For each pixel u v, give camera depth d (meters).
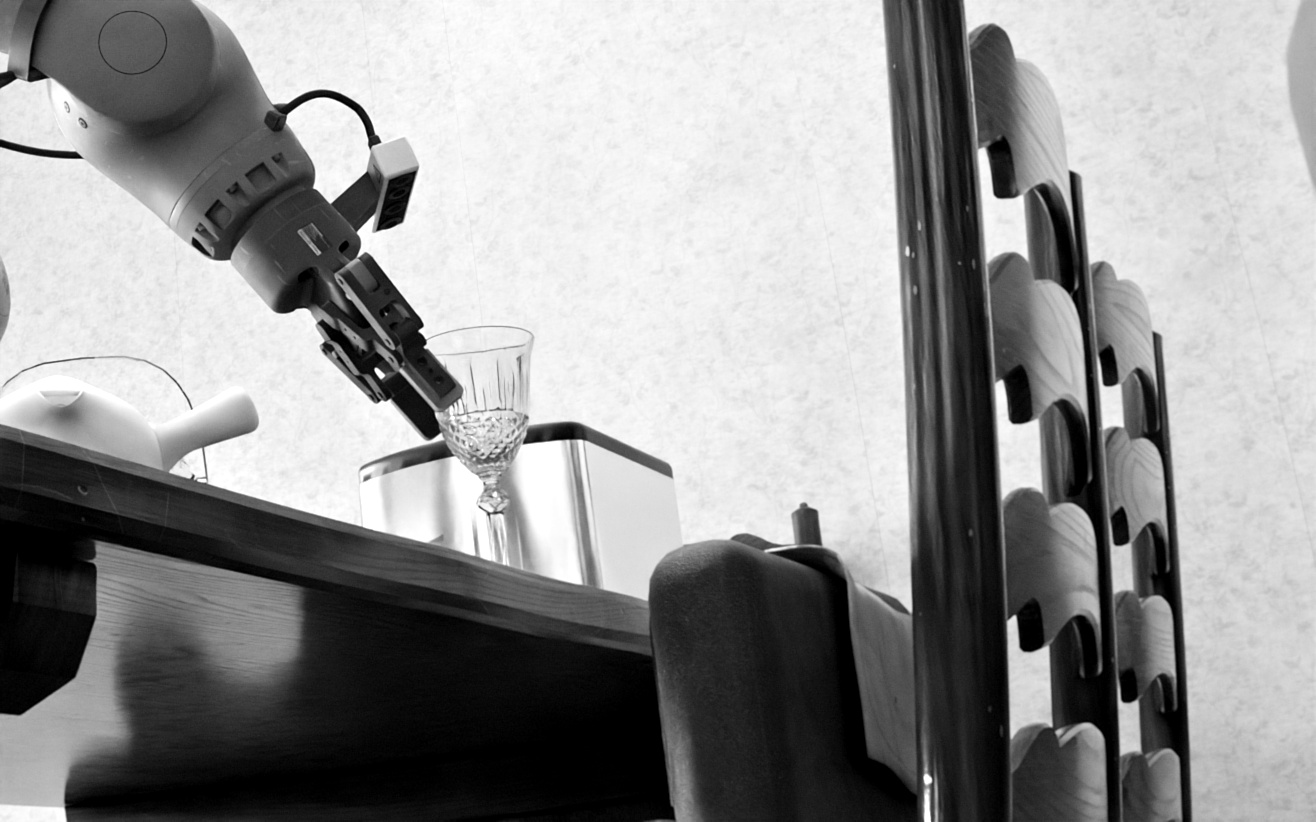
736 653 0.805
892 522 2.523
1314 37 0.127
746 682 0.800
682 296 2.789
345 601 0.932
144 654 1.040
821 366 2.645
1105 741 0.991
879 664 0.929
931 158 0.791
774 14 2.848
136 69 1.277
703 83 2.876
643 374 2.783
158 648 1.024
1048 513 0.826
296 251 1.283
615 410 2.788
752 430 2.669
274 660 1.095
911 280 0.782
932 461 0.751
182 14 1.295
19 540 0.752
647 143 2.895
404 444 2.953
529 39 3.059
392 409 2.983
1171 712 1.297
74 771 1.623
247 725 1.387
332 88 3.230
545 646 1.135
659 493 1.625
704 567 0.823
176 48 1.283
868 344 2.619
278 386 3.105
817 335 2.662
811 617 0.867
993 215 2.580
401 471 1.543
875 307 2.630
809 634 0.858
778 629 0.822
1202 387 2.360
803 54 2.804
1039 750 0.771
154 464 0.979
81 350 3.338
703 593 0.818
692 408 2.727
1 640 0.749
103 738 1.403
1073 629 0.999
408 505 1.529
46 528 0.736
